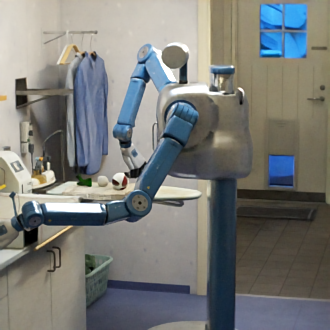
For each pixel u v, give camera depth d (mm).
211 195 4189
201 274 5987
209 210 4238
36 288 4211
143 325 5425
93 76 5682
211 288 4253
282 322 5457
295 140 8913
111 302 5869
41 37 5703
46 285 4333
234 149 4045
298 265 6716
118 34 5881
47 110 5856
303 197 9006
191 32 5757
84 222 3632
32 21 5550
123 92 5936
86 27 5928
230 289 4223
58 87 6028
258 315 5592
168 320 5513
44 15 5734
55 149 6023
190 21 5747
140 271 6106
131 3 5826
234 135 4060
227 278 4210
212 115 4062
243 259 6897
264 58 8884
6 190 4718
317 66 8765
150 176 3771
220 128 4056
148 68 4702
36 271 4204
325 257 6932
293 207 8690
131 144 4753
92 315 5611
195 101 4050
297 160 8964
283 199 9081
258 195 9120
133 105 4714
